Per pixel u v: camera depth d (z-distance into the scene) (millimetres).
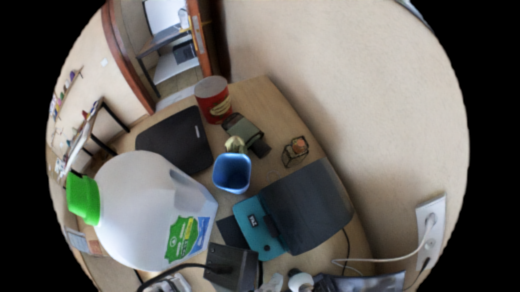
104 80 668
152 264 82
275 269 240
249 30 470
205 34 1038
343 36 164
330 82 266
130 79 938
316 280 208
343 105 261
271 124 402
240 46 652
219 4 581
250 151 366
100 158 1053
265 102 439
